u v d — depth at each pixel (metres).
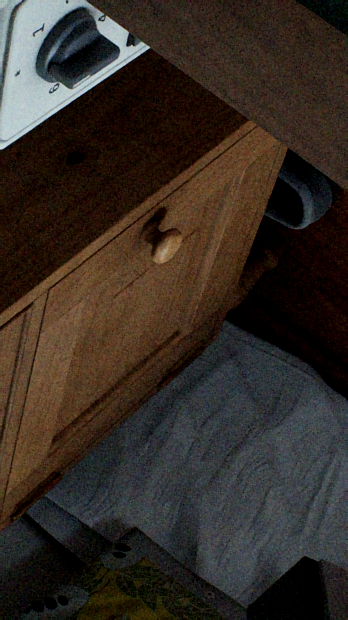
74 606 1.460
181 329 1.488
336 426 1.687
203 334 1.546
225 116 1.233
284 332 1.746
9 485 1.341
